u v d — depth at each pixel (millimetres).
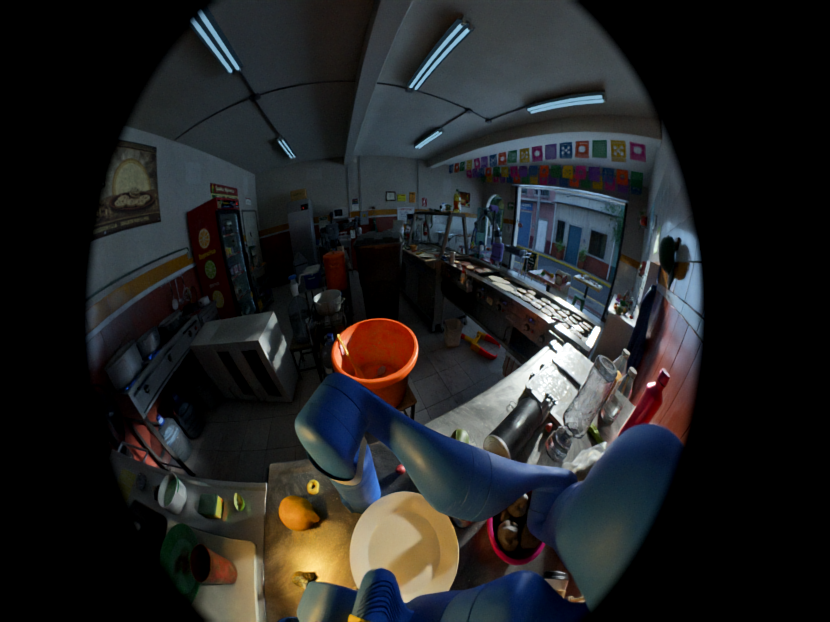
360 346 1370
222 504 215
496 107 1631
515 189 4538
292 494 315
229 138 1449
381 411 217
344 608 51
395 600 55
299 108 1630
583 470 217
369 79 1197
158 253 777
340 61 1022
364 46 825
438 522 258
